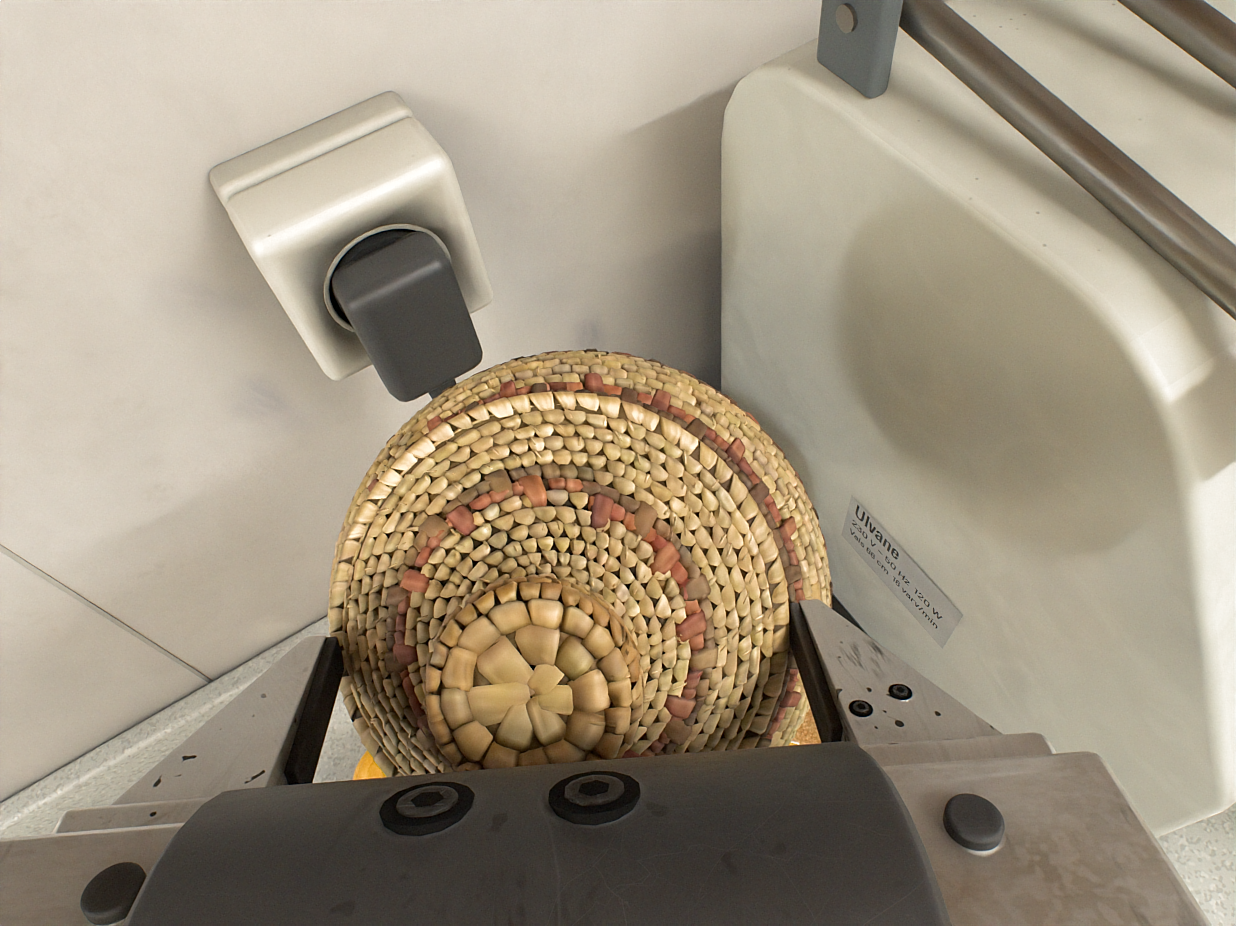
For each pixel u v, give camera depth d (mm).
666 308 447
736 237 364
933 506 334
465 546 139
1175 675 260
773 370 399
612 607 128
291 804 79
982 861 90
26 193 247
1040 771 99
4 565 336
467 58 290
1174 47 263
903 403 315
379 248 262
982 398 273
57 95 235
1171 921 84
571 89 321
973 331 261
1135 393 218
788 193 312
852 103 263
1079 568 274
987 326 254
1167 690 267
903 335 294
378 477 175
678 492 150
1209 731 260
